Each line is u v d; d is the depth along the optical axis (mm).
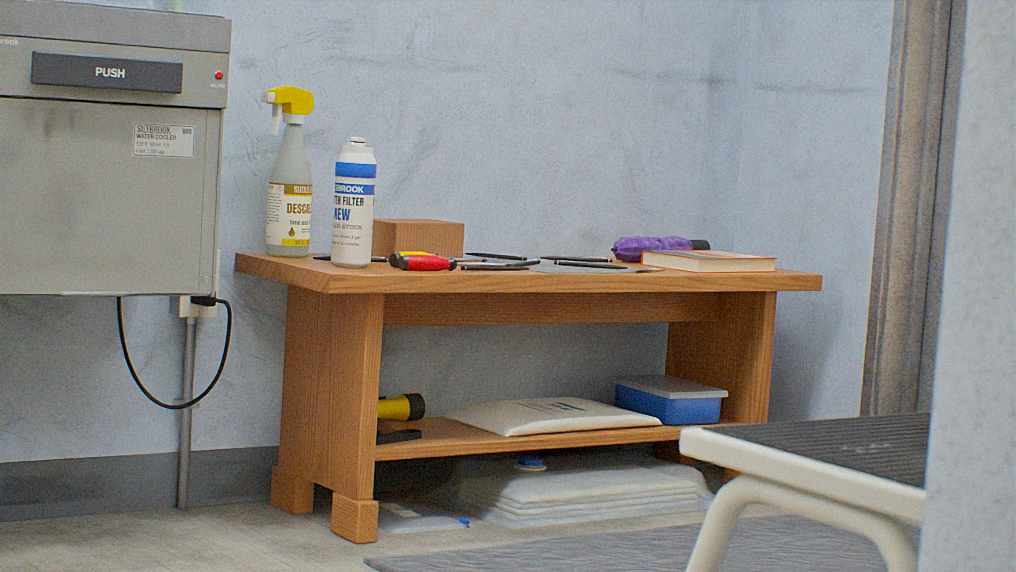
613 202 3499
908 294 3373
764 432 1241
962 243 949
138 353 2943
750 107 3656
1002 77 926
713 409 3342
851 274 3421
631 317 3312
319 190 3108
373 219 3065
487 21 3274
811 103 3510
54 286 2514
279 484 3064
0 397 2812
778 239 3588
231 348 3043
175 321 2976
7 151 2451
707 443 1228
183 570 2618
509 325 3385
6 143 2449
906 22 3296
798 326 3541
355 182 2840
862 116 3396
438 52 3219
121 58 2504
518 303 3155
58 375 2865
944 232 3350
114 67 2499
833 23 3459
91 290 2548
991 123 932
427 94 3216
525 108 3348
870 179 3379
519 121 3343
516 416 3150
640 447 3610
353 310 2858
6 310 2802
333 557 2752
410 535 2929
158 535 2817
